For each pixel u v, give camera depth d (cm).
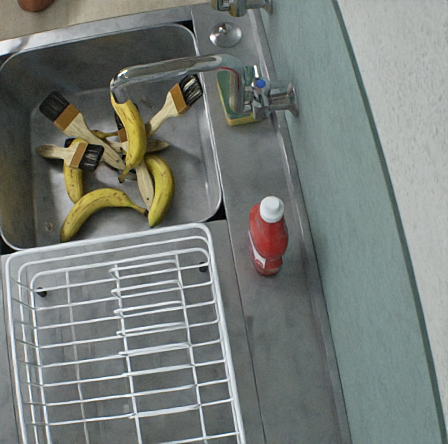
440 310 44.0
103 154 120.2
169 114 114.6
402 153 47.4
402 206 49.6
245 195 103.0
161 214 116.1
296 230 101.1
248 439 91.0
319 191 83.9
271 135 106.4
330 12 60.9
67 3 116.1
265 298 97.7
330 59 64.9
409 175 46.6
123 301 97.7
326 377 92.5
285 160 100.6
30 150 124.2
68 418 91.8
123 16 114.7
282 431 91.3
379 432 68.0
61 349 95.2
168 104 114.4
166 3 115.5
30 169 122.6
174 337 95.9
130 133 115.3
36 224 119.6
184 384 93.7
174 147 124.5
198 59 76.6
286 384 93.5
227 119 105.6
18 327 96.4
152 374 94.2
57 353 95.2
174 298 97.8
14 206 110.0
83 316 97.0
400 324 54.9
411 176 46.2
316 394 93.0
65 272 99.2
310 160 86.7
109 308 97.4
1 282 98.8
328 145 73.6
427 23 37.2
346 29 56.4
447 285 41.9
